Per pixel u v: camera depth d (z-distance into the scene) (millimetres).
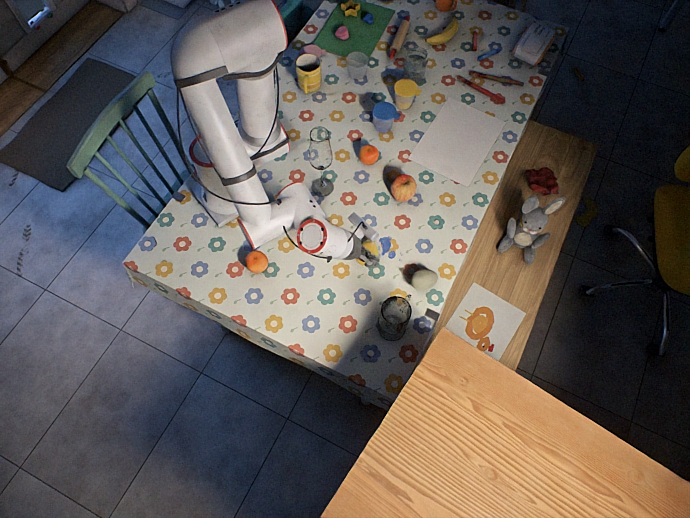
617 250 2369
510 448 1062
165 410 2047
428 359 1140
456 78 1806
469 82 1779
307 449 1989
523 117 1734
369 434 2014
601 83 2804
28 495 1914
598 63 2866
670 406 2071
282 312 1430
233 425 2025
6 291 2258
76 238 2373
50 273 2297
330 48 1856
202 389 2083
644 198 2491
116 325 2196
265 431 2016
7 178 2510
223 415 2041
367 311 1434
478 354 1146
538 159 2031
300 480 1942
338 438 2007
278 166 1640
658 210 1891
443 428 1077
